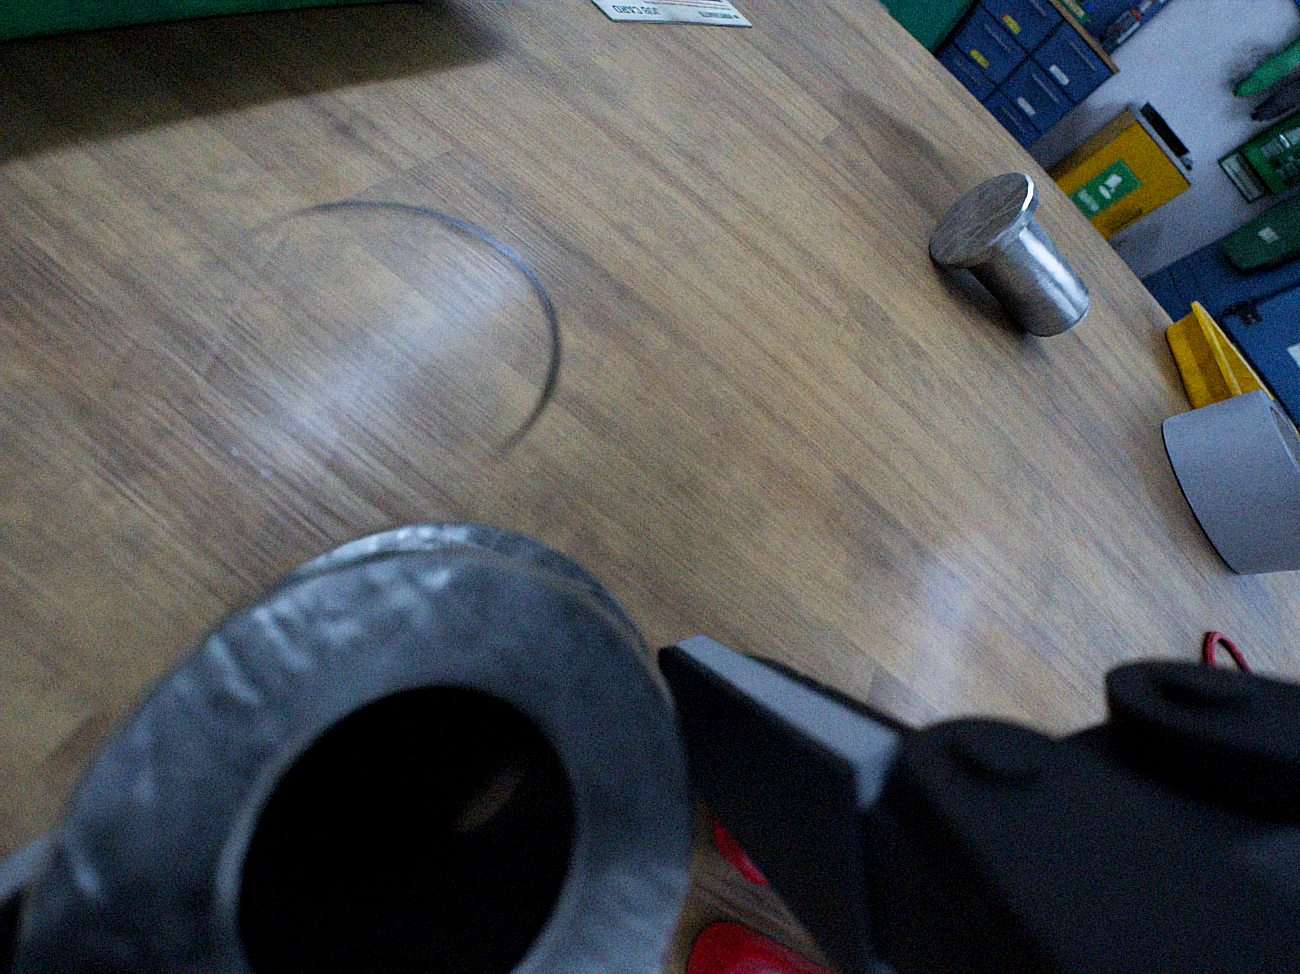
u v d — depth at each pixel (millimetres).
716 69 162
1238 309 1754
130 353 58
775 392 107
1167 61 1747
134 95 70
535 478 76
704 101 147
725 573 84
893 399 126
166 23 77
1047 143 2204
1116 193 1998
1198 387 296
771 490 96
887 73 264
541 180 102
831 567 95
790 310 121
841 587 94
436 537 56
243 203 72
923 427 128
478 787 57
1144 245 2268
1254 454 193
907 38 339
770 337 113
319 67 88
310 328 69
